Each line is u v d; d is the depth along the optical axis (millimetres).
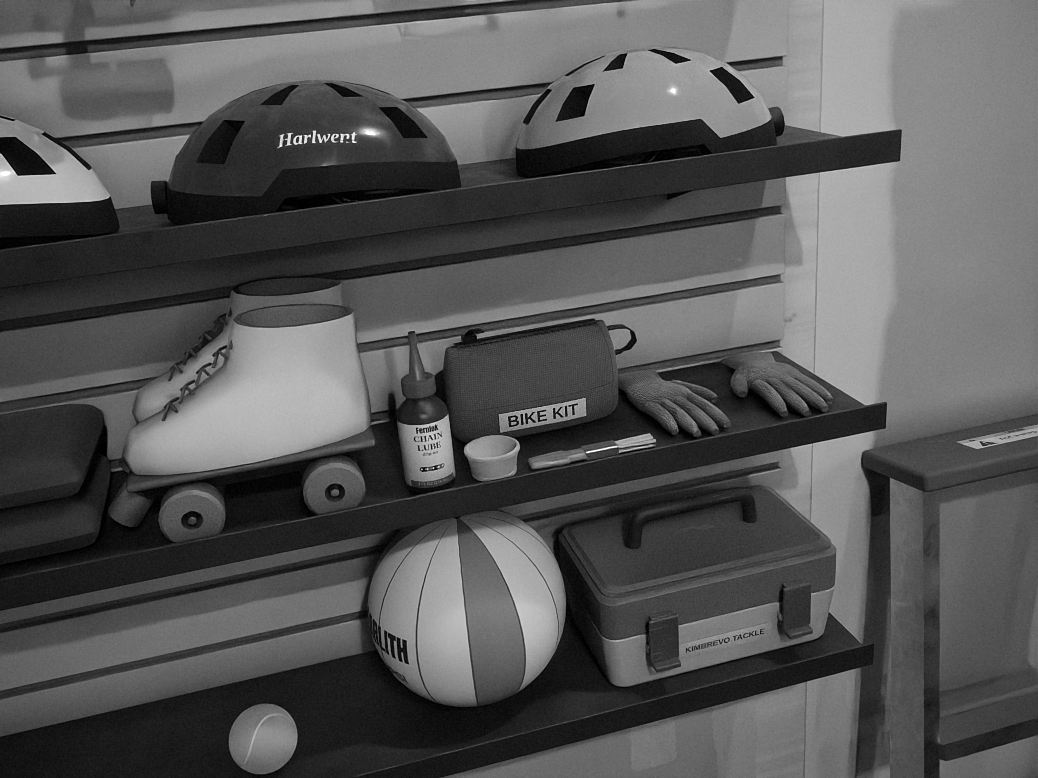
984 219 1221
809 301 1194
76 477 834
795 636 1069
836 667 1081
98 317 970
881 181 1166
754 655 1106
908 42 1117
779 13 1047
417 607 969
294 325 830
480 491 895
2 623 1047
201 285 985
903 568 1246
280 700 1103
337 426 875
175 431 835
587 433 1011
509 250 1067
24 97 890
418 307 1051
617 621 1028
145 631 1092
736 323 1158
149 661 1116
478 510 901
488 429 992
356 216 785
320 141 783
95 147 919
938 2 1110
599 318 1110
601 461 918
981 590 1429
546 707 1055
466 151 1009
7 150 775
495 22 975
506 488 901
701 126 855
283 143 780
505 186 808
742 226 1118
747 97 900
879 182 1166
